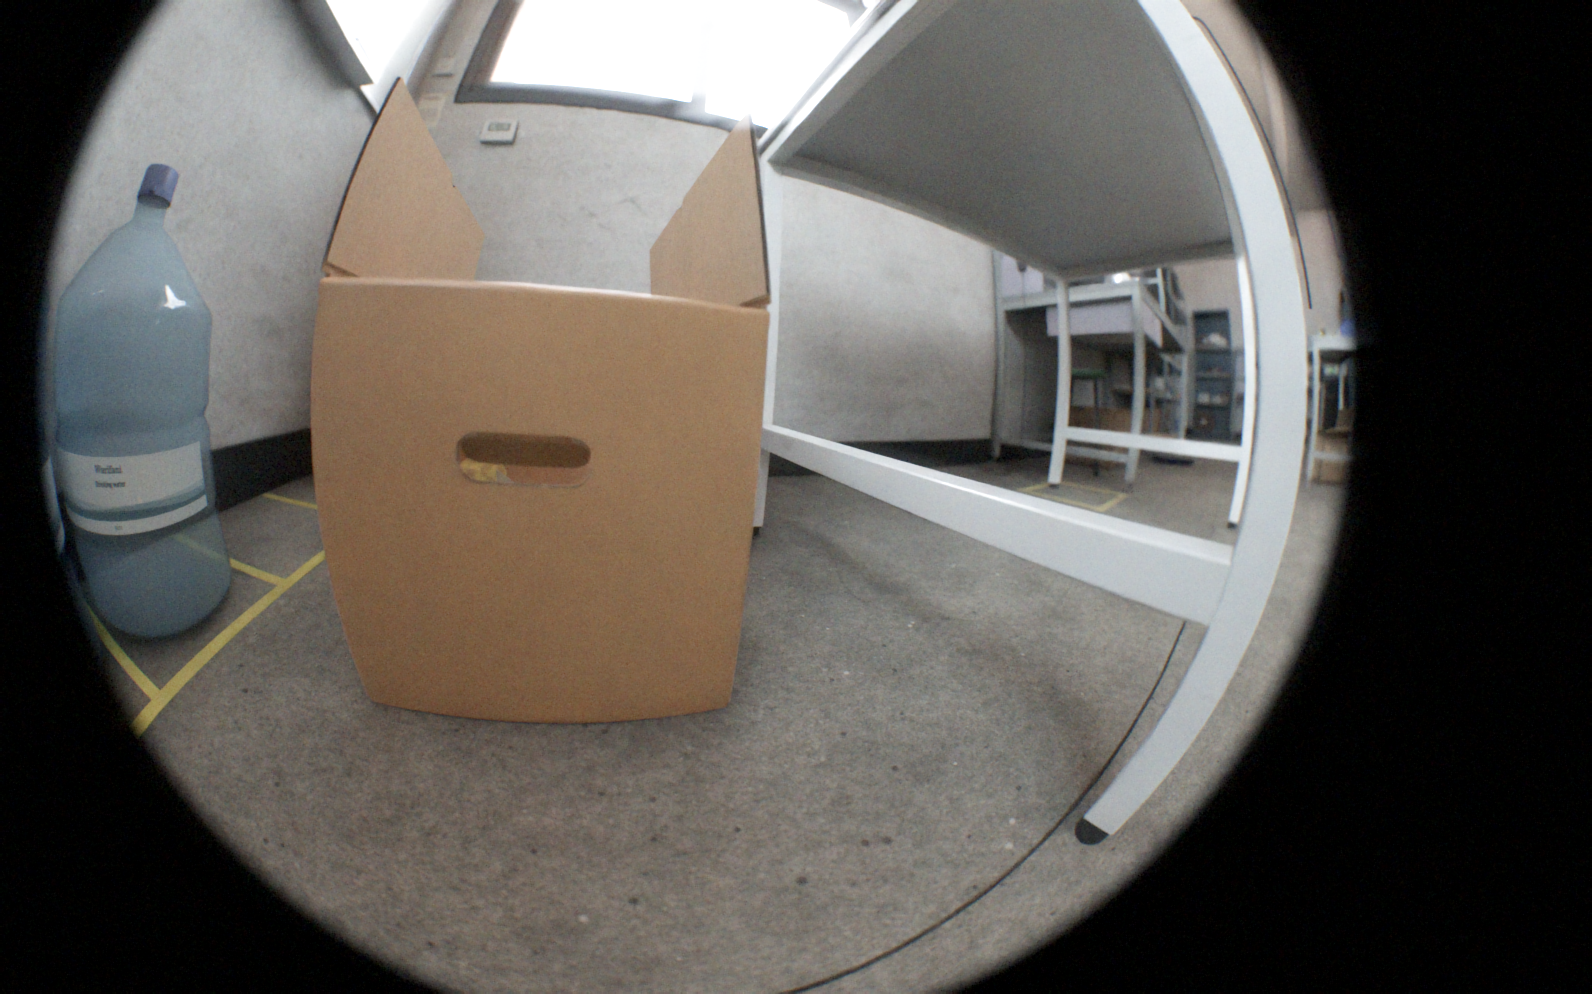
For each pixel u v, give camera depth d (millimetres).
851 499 1026
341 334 200
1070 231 753
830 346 1336
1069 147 451
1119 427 1265
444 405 224
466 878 75
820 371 1327
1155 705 111
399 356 214
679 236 489
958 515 278
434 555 222
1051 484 1044
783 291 1284
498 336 234
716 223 366
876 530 780
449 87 958
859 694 298
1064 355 1032
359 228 224
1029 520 210
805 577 572
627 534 261
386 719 185
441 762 167
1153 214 484
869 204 1377
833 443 528
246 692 112
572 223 1102
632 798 180
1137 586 115
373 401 209
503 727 227
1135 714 122
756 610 474
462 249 493
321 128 531
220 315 364
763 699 303
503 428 236
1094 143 403
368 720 174
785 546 700
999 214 807
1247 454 307
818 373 1325
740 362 281
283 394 590
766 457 750
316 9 285
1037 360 1727
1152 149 314
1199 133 186
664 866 121
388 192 251
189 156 181
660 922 75
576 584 251
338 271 214
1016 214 777
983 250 1576
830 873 107
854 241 1358
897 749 216
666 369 266
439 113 959
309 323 678
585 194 1108
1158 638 199
